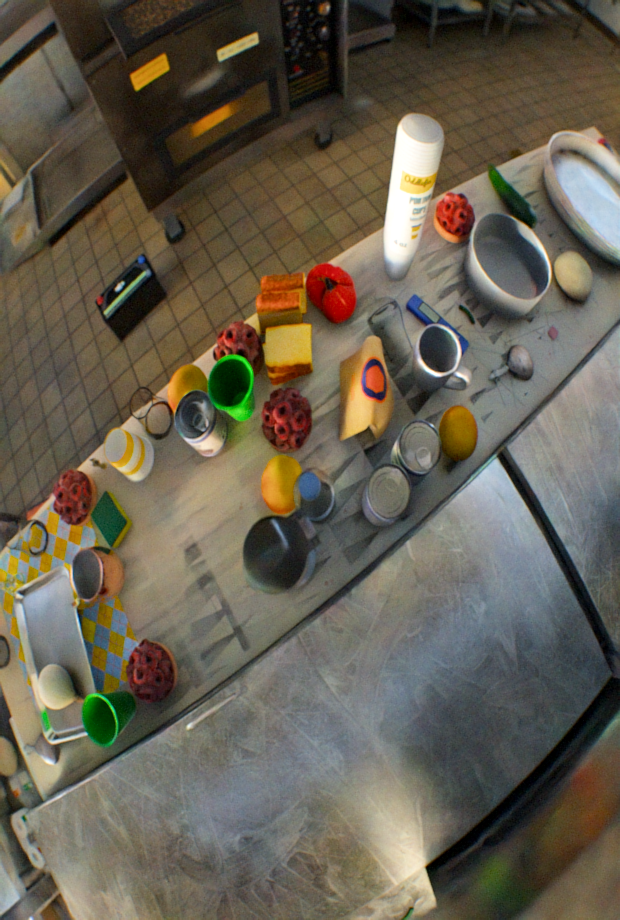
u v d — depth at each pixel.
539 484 0.573
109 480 0.715
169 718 0.631
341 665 0.544
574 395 0.603
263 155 2.039
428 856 0.451
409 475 0.614
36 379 1.856
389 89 2.135
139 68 0.989
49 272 1.998
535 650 0.511
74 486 0.650
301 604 0.659
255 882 0.464
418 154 0.463
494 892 0.128
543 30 2.412
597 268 0.755
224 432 0.690
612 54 2.388
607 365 0.609
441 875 0.438
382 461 0.695
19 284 2.010
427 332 0.640
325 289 0.701
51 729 0.622
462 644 0.530
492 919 0.115
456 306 0.744
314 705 0.533
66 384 1.832
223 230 1.940
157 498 0.703
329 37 1.365
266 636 0.652
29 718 0.632
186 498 0.700
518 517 0.565
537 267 0.717
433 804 0.473
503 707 0.497
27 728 0.628
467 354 0.724
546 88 2.168
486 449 0.690
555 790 0.421
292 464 0.644
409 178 0.508
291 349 0.681
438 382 0.638
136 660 0.589
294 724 0.528
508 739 0.483
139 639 0.658
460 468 0.686
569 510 0.556
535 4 2.086
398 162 0.500
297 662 0.552
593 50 2.390
